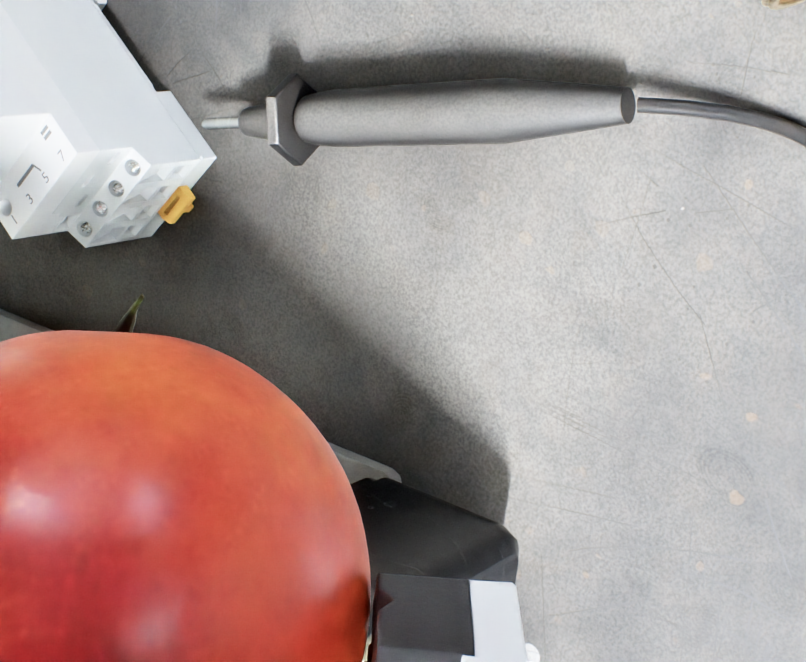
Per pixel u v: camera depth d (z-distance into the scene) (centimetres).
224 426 14.6
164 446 14.1
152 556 13.6
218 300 44.3
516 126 36.1
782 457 35.2
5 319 47.3
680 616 37.4
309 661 14.6
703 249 35.5
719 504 36.3
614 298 37.0
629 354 37.0
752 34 34.0
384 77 39.8
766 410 35.3
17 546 13.5
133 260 46.0
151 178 42.3
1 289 49.6
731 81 34.5
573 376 38.0
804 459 34.9
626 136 36.1
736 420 35.7
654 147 35.8
